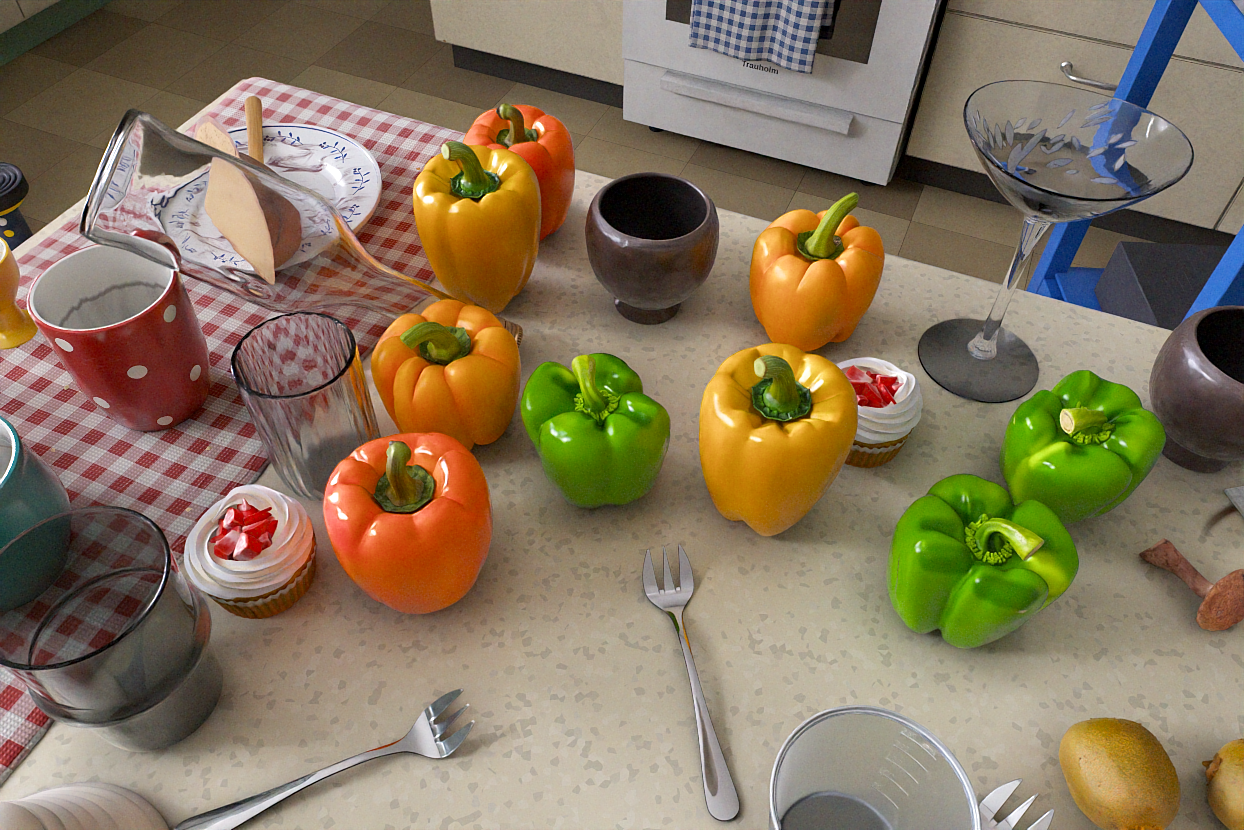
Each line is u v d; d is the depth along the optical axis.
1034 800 0.447
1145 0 1.601
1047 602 0.477
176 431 0.602
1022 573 0.461
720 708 0.490
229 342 0.655
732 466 0.495
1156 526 0.569
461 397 0.536
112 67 2.337
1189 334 0.555
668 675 0.501
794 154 2.001
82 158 2.086
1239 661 0.512
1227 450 0.554
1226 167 1.736
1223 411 0.537
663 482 0.584
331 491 0.470
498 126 0.693
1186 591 0.540
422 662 0.503
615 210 0.668
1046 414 0.529
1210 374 0.537
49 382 0.628
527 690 0.494
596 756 0.472
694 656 0.508
